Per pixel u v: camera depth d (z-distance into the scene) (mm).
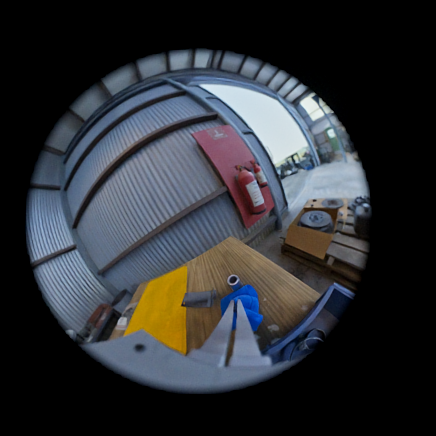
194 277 279
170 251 985
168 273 389
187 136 778
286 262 594
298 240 465
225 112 846
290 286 82
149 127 674
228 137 720
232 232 1056
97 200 748
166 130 679
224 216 1008
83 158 489
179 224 956
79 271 500
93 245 825
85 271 614
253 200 702
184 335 88
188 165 859
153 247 964
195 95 512
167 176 851
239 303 78
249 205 793
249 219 910
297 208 1051
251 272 177
